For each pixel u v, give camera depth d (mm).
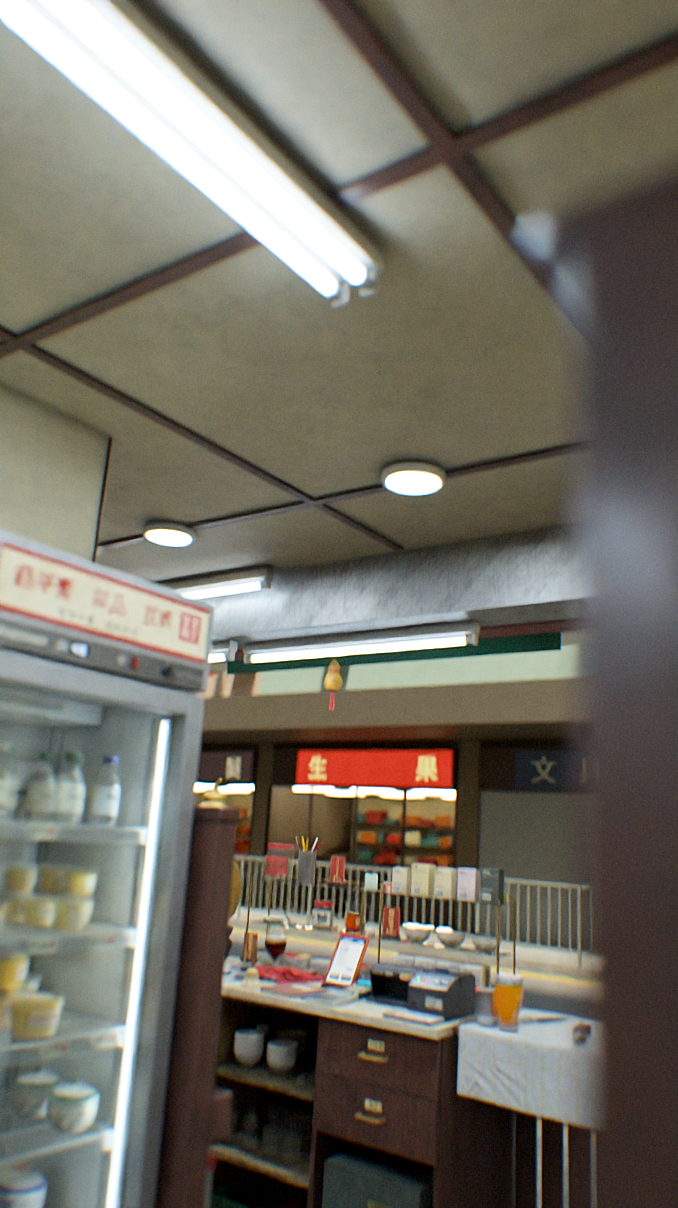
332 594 3833
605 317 428
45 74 1423
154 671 1989
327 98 1435
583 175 1564
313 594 3896
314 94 1428
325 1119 2882
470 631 3568
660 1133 331
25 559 1742
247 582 4056
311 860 3741
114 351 2247
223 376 2337
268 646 4183
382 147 1529
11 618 1708
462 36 1310
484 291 1909
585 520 408
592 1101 347
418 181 1603
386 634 3803
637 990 347
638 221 430
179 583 4267
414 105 1424
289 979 3384
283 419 2559
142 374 2353
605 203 443
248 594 4129
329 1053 2931
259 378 2335
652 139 1476
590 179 1572
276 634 4049
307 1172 2980
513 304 1948
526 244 1735
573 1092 2524
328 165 1578
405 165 1550
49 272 1938
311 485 3031
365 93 1420
